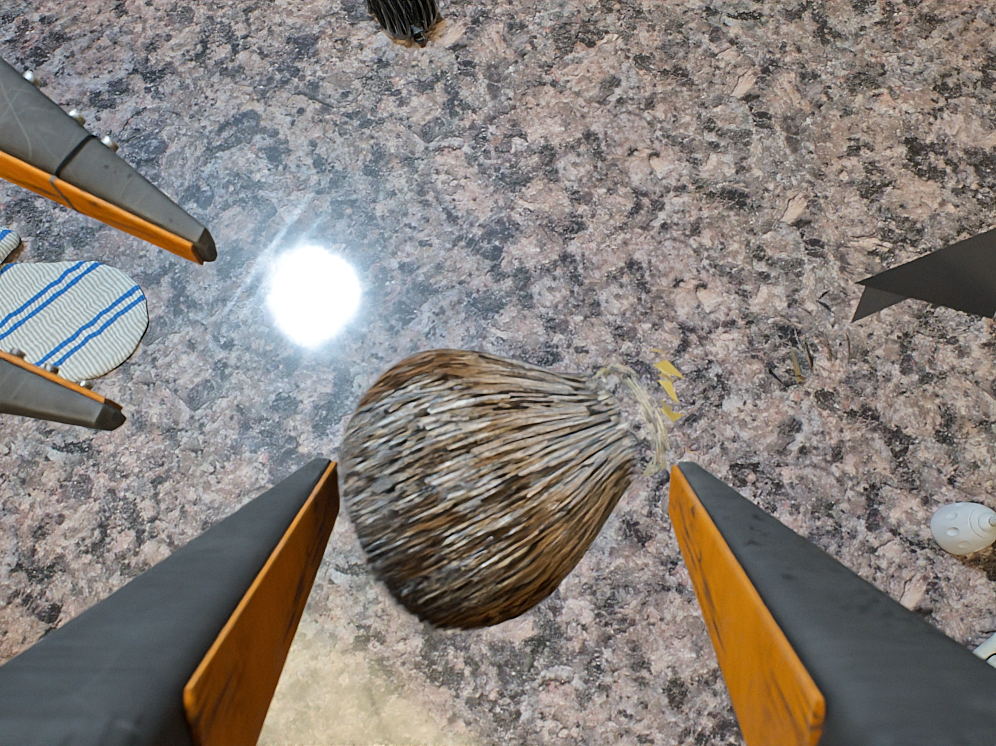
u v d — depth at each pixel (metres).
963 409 0.475
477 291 0.504
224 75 0.555
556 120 0.538
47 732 0.078
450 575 0.136
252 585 0.110
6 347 0.497
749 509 0.135
